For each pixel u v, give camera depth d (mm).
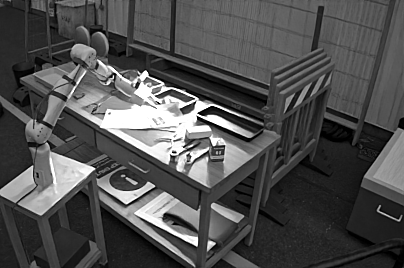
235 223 2423
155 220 2483
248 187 3163
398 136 2954
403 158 2673
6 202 1758
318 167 3439
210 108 2422
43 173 1801
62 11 6202
